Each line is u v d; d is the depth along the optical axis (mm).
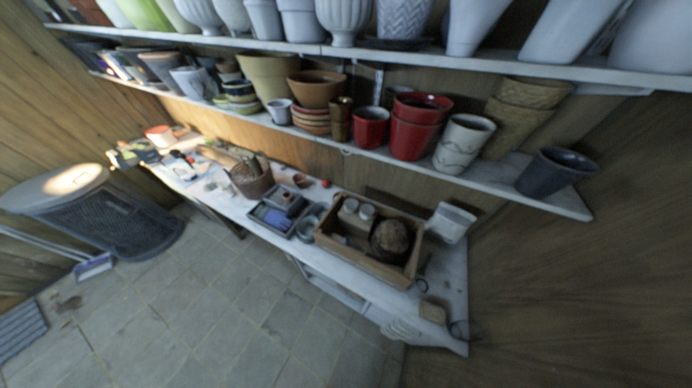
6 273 1391
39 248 1487
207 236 1998
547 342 420
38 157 1347
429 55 356
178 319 1444
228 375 1222
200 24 567
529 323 479
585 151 504
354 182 1193
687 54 228
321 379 1219
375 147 596
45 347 1307
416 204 1052
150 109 1796
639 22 246
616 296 334
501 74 523
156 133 1612
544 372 403
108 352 1294
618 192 392
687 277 267
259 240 1975
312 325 1432
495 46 492
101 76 1337
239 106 764
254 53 753
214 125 1610
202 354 1296
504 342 532
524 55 317
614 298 336
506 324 549
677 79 247
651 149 364
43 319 1415
